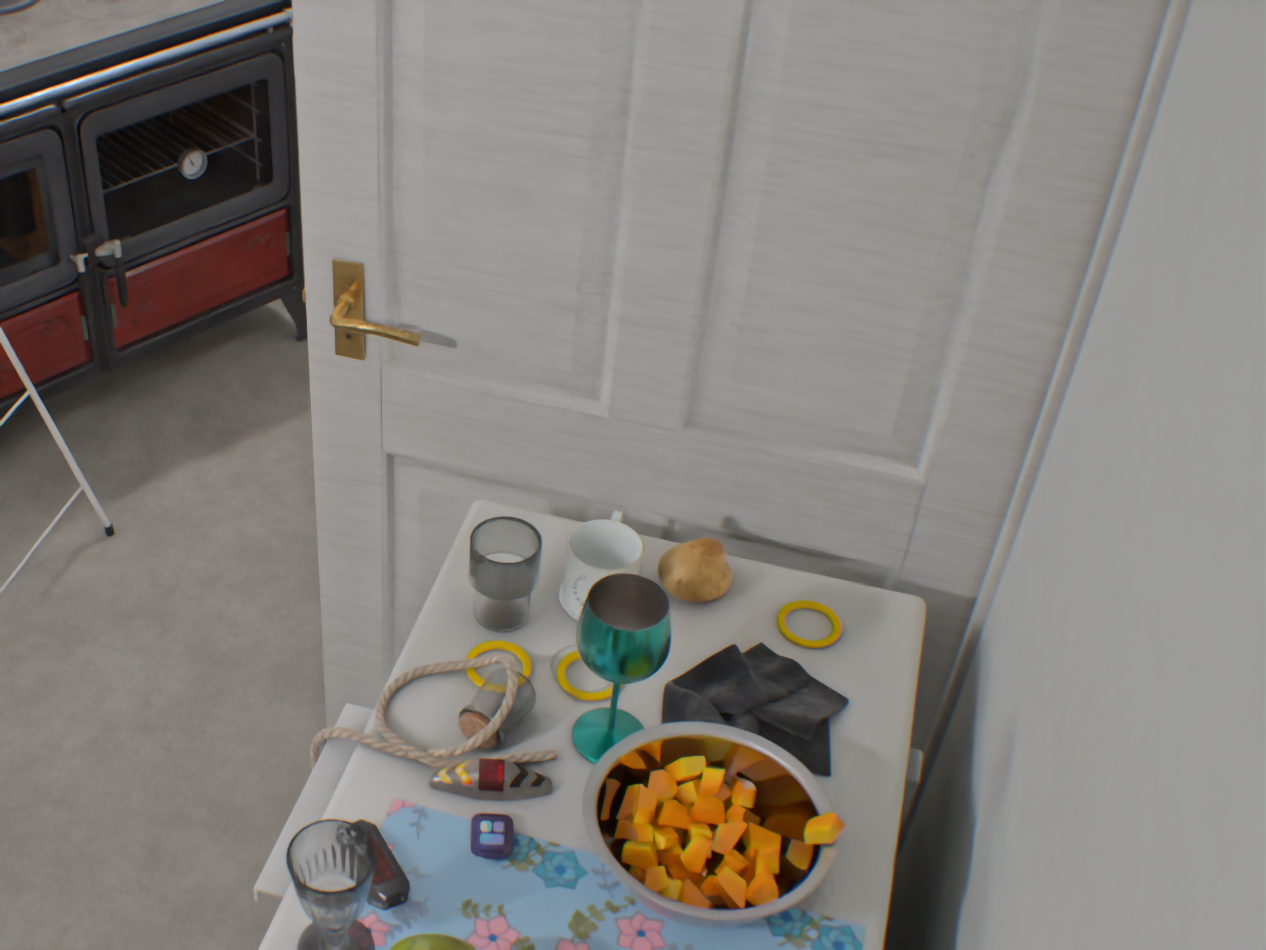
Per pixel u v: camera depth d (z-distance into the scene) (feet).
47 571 9.994
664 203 5.511
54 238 10.031
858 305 5.476
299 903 4.705
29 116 9.340
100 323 10.619
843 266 5.403
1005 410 5.491
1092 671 3.763
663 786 4.768
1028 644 4.790
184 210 10.820
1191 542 3.084
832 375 5.702
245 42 10.098
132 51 9.717
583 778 5.061
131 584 9.881
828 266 5.426
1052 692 4.218
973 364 5.427
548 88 5.412
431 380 6.451
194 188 11.068
